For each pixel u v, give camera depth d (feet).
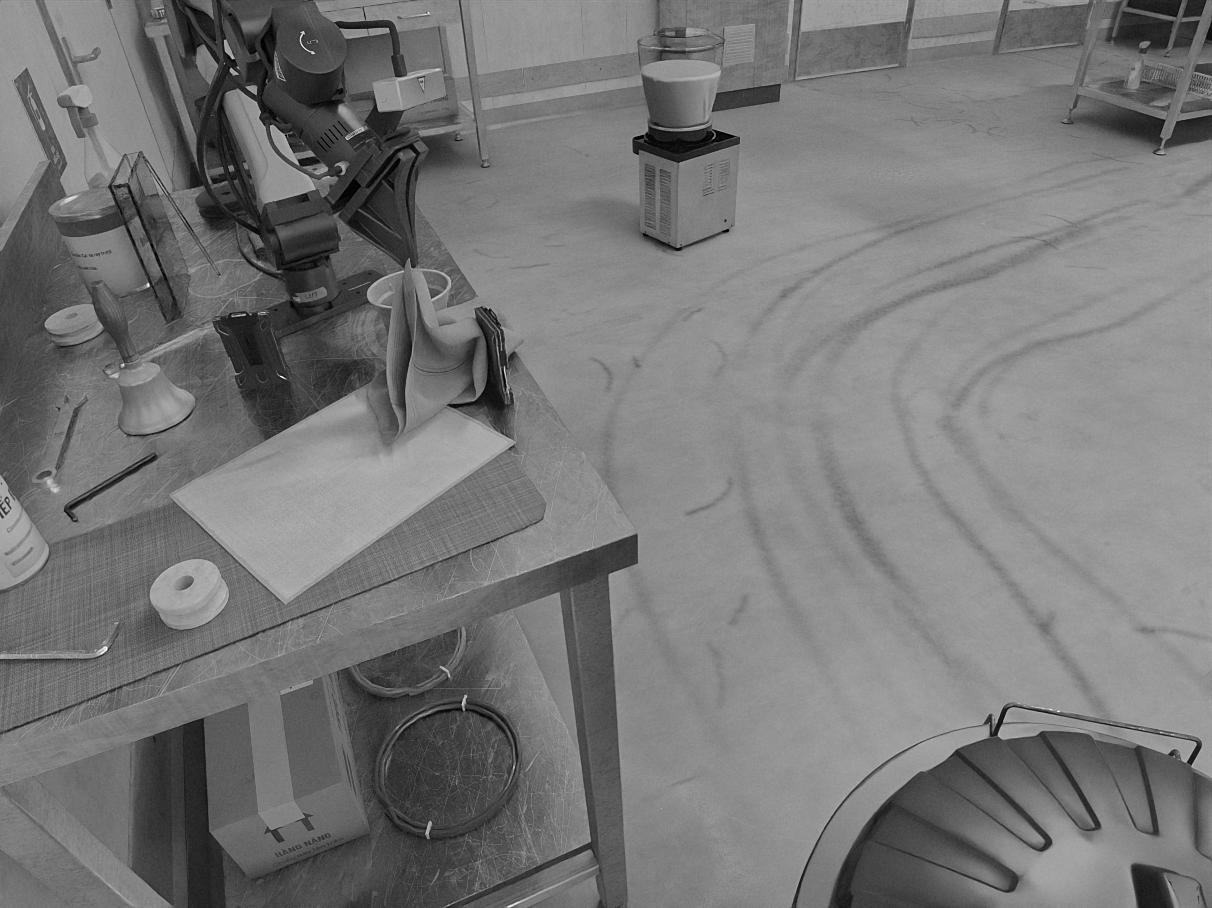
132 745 3.709
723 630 5.473
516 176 13.112
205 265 3.703
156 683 1.803
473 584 2.020
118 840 3.245
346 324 3.159
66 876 2.093
